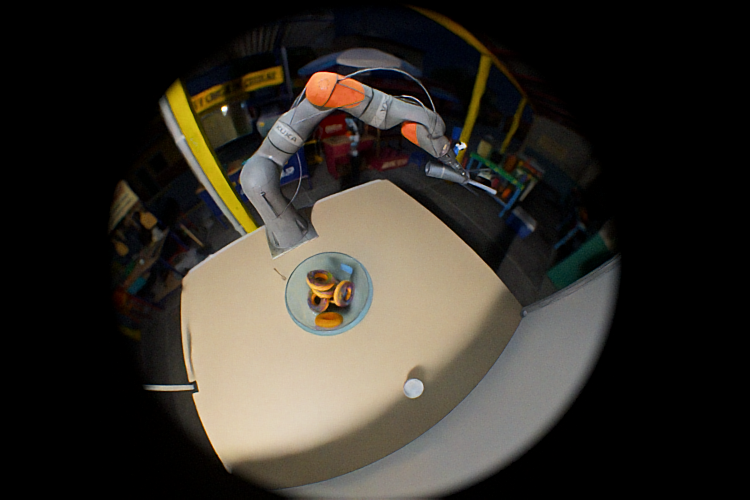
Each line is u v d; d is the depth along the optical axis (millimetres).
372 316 587
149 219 852
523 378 245
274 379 432
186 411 570
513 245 1933
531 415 120
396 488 119
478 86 1169
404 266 711
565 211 2533
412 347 515
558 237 2111
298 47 929
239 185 1800
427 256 741
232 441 228
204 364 405
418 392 390
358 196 1004
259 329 538
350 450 289
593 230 998
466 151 4403
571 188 2457
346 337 541
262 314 576
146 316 1005
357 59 1020
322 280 591
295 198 2492
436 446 228
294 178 2281
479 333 521
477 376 421
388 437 321
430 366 469
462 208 2368
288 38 653
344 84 288
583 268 944
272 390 405
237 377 410
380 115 397
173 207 1440
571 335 186
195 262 1352
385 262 723
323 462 249
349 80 287
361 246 774
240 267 704
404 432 329
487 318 553
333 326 484
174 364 865
